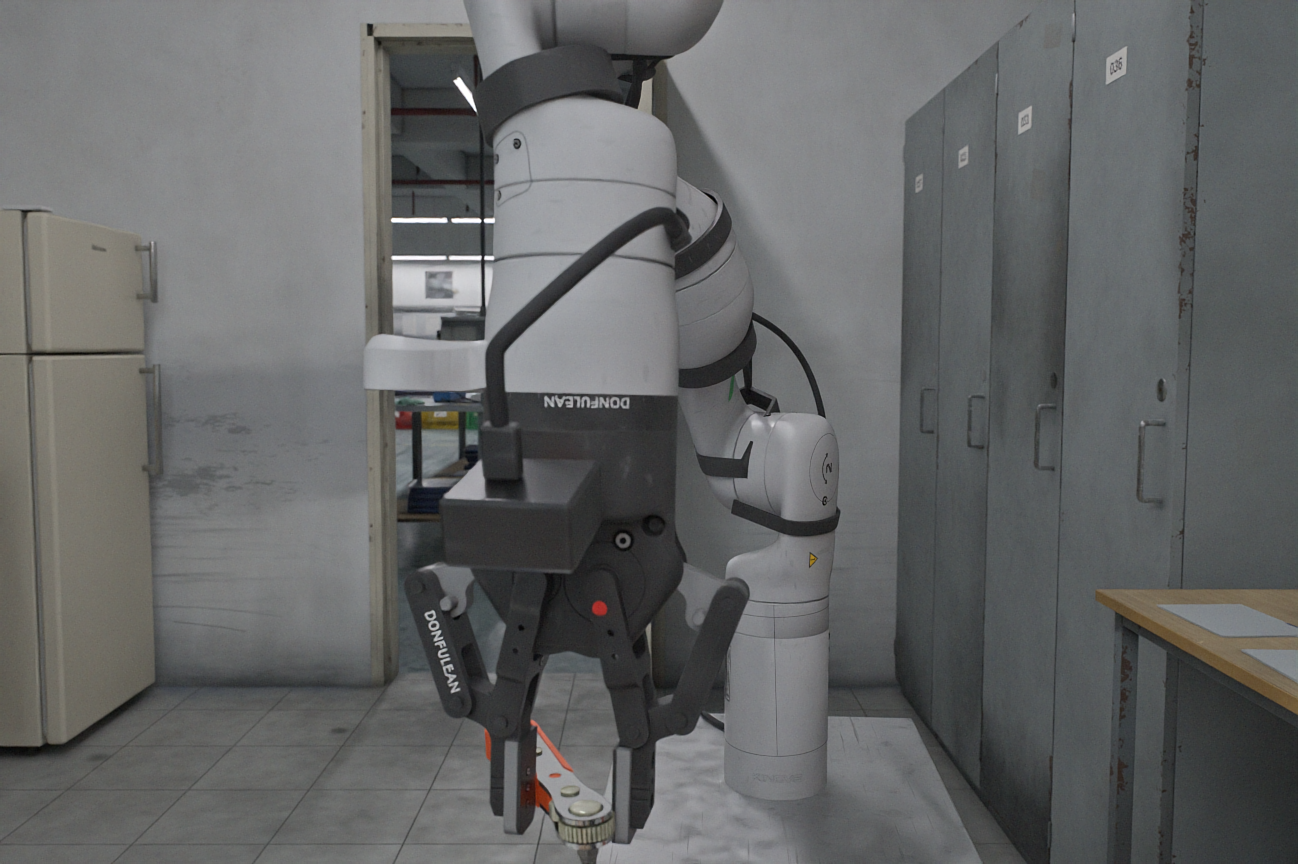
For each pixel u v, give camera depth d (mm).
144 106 3415
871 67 3421
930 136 3081
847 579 3540
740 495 945
